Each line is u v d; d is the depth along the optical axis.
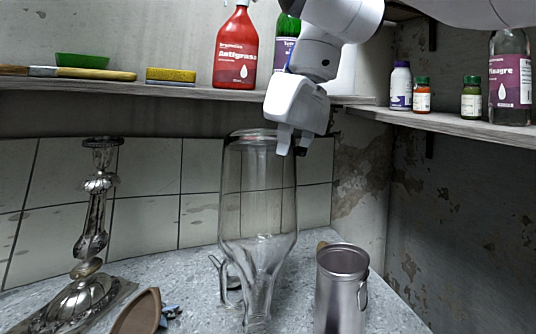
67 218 0.515
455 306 0.642
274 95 0.374
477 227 0.628
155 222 0.591
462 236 0.660
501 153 0.607
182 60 0.676
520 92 0.460
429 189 0.790
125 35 0.613
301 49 0.459
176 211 0.617
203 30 0.708
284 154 0.393
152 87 0.473
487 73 0.672
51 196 0.507
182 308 0.447
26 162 0.494
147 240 0.578
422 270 0.758
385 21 1.012
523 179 0.550
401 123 0.639
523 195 0.544
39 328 0.389
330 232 0.771
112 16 0.601
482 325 0.576
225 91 0.539
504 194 0.582
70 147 0.528
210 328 0.414
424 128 0.571
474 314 0.596
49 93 0.529
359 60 0.941
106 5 0.596
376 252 0.905
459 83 0.749
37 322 0.398
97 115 0.568
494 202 0.601
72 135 0.541
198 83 0.690
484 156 0.646
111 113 0.583
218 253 0.614
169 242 0.600
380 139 0.955
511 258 0.543
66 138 0.526
